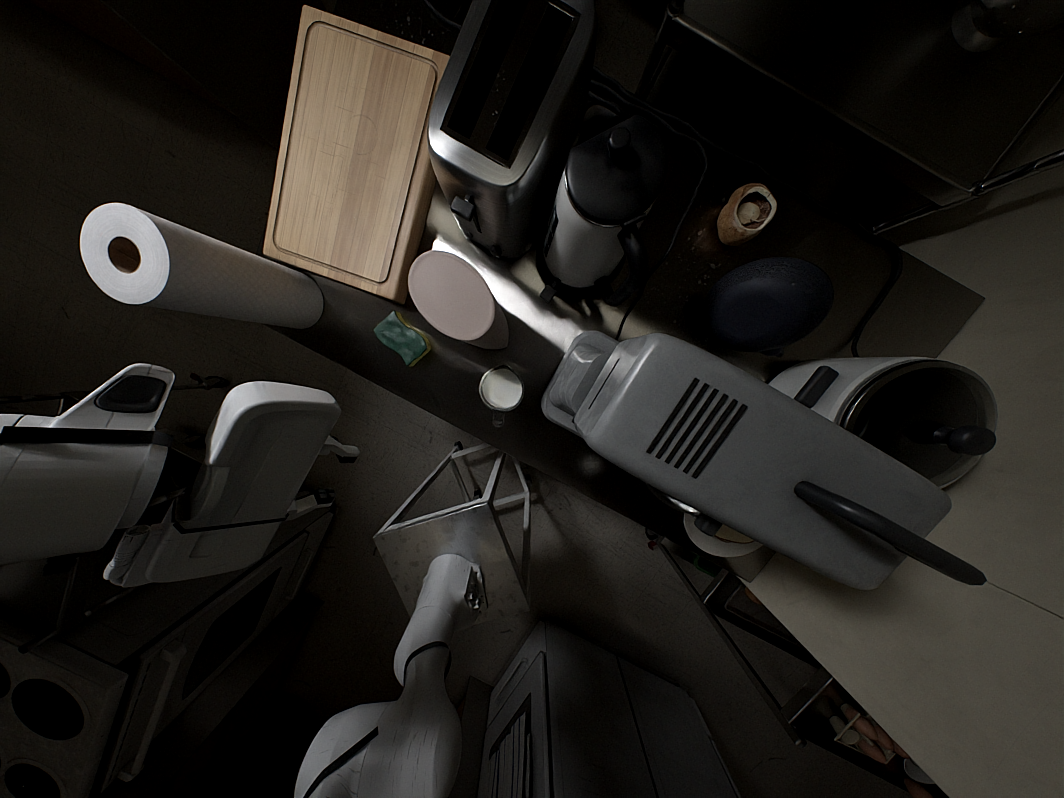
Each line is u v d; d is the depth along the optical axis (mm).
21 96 1363
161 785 989
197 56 971
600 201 279
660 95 775
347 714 406
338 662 1836
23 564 732
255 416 195
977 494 381
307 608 1680
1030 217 469
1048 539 322
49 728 761
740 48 470
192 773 1171
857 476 201
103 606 840
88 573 752
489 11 283
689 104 775
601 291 440
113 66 1317
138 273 311
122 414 166
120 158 1385
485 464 1542
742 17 467
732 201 432
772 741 1738
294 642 1596
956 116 472
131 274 311
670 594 1609
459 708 1677
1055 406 360
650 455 201
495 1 282
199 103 1322
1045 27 392
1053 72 455
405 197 454
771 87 487
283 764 2023
